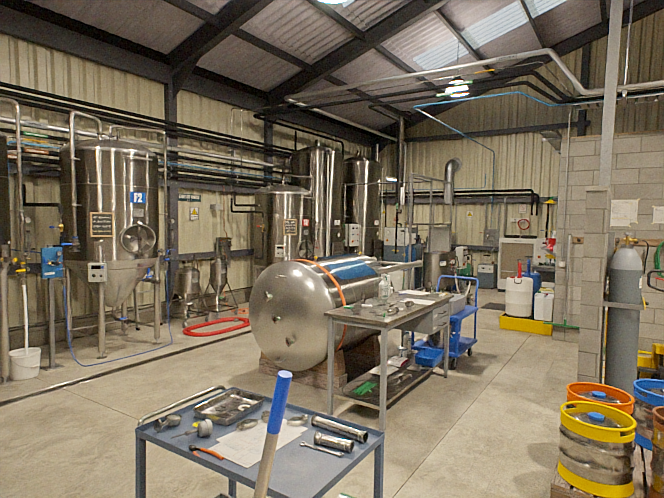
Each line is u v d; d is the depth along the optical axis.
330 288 4.233
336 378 4.329
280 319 4.298
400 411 3.946
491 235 11.458
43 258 4.811
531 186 11.044
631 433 2.613
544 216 10.894
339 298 4.273
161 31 6.643
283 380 0.944
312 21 7.300
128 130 6.780
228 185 8.360
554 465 3.137
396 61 8.935
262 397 2.069
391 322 3.493
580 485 2.619
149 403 4.049
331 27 7.654
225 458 1.608
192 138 7.499
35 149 5.550
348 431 1.754
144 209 5.500
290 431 1.807
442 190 12.240
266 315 4.409
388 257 12.364
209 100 8.065
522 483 2.913
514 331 6.904
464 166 11.885
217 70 8.012
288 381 0.949
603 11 9.199
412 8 7.459
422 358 4.554
